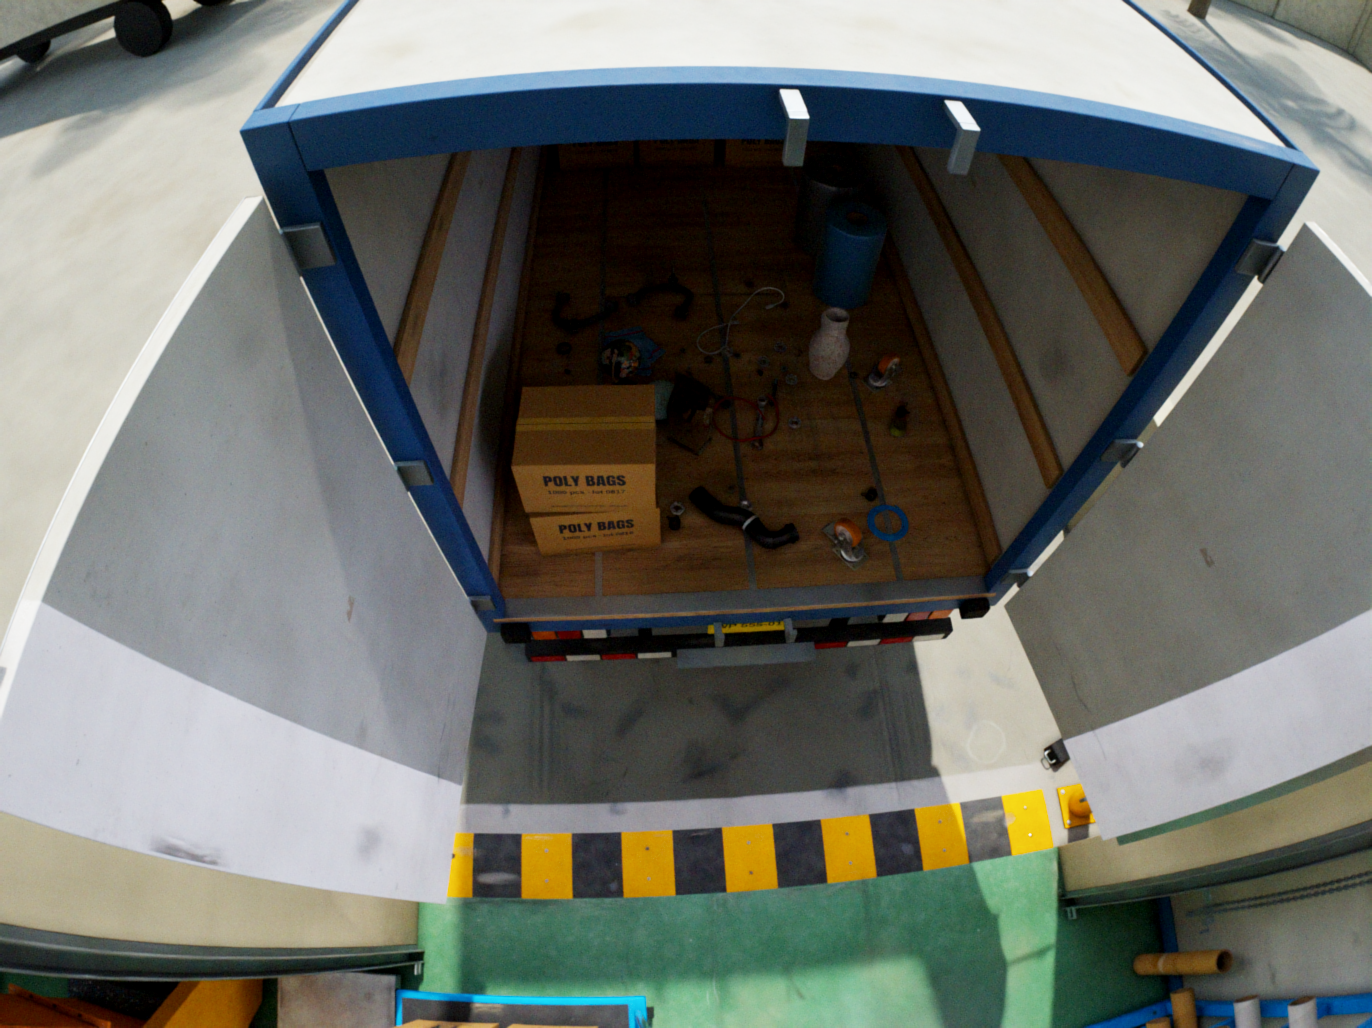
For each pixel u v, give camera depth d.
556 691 2.978
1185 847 1.809
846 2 1.075
